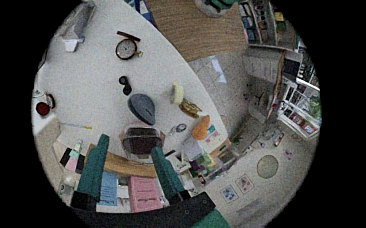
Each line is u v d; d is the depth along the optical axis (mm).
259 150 1675
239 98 1656
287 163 754
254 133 2078
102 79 164
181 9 176
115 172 261
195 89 283
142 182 315
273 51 552
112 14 78
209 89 1231
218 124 452
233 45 323
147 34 147
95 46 108
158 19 186
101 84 169
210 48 310
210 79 1142
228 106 1634
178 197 50
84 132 205
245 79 1410
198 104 322
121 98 215
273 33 383
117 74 177
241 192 1294
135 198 214
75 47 74
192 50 298
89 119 196
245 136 2278
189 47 287
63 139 160
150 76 214
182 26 226
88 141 230
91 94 167
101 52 126
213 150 664
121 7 75
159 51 184
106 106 206
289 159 753
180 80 249
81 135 204
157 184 1435
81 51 93
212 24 237
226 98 1478
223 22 234
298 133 700
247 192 1174
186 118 339
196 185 2349
